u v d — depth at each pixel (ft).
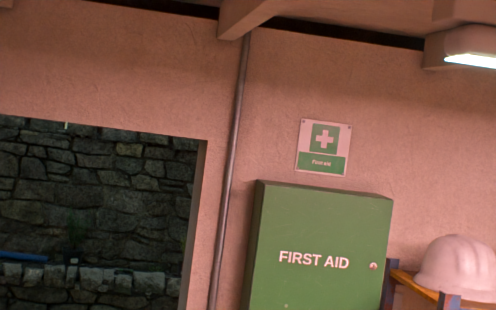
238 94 7.282
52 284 21.160
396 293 7.665
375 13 6.684
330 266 7.066
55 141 23.123
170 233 23.715
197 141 23.687
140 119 7.251
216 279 7.354
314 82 7.450
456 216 7.721
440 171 7.671
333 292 7.084
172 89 7.274
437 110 7.629
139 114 7.247
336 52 7.461
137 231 23.600
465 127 7.678
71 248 22.867
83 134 23.172
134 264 23.605
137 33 7.200
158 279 21.993
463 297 6.571
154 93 7.254
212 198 7.385
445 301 6.189
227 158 7.381
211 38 7.294
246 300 7.145
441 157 7.664
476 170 7.720
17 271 21.013
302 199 6.994
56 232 23.266
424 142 7.631
